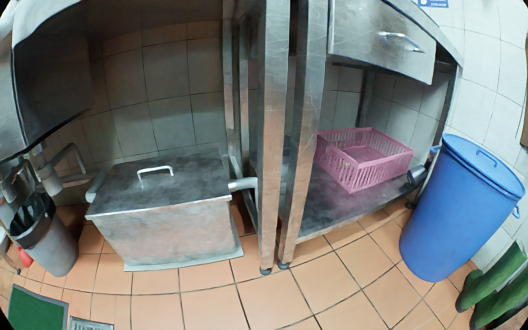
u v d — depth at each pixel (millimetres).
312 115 312
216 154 681
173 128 792
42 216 293
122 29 417
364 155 969
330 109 1034
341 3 208
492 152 366
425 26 259
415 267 483
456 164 342
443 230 379
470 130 471
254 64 773
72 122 549
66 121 339
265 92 265
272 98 273
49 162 327
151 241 478
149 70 622
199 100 773
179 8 388
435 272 404
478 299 195
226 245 595
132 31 487
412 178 680
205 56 683
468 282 322
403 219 760
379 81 958
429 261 425
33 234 229
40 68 154
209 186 513
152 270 521
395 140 856
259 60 260
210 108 810
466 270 397
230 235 574
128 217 410
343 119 1105
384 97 955
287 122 985
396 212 809
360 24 236
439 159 444
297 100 312
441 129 587
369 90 988
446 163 392
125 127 694
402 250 579
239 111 825
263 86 263
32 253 215
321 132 894
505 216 189
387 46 273
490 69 281
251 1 359
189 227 499
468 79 415
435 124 662
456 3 281
